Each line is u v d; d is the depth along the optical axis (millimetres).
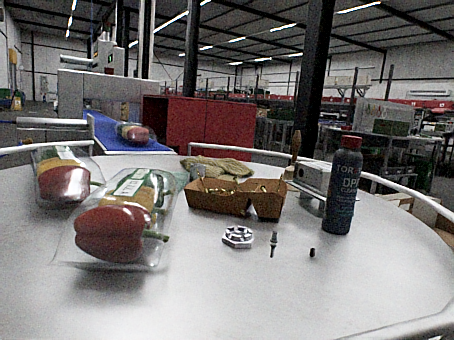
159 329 270
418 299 353
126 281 336
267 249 448
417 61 18527
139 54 11908
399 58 19506
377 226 588
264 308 313
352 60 22631
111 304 296
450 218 540
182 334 266
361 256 452
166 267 373
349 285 370
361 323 303
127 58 16651
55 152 581
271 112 7281
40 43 26080
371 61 21262
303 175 696
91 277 336
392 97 14717
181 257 400
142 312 289
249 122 1500
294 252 446
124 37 16334
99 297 304
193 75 8809
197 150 1388
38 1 16772
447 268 438
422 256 471
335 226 524
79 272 343
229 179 848
